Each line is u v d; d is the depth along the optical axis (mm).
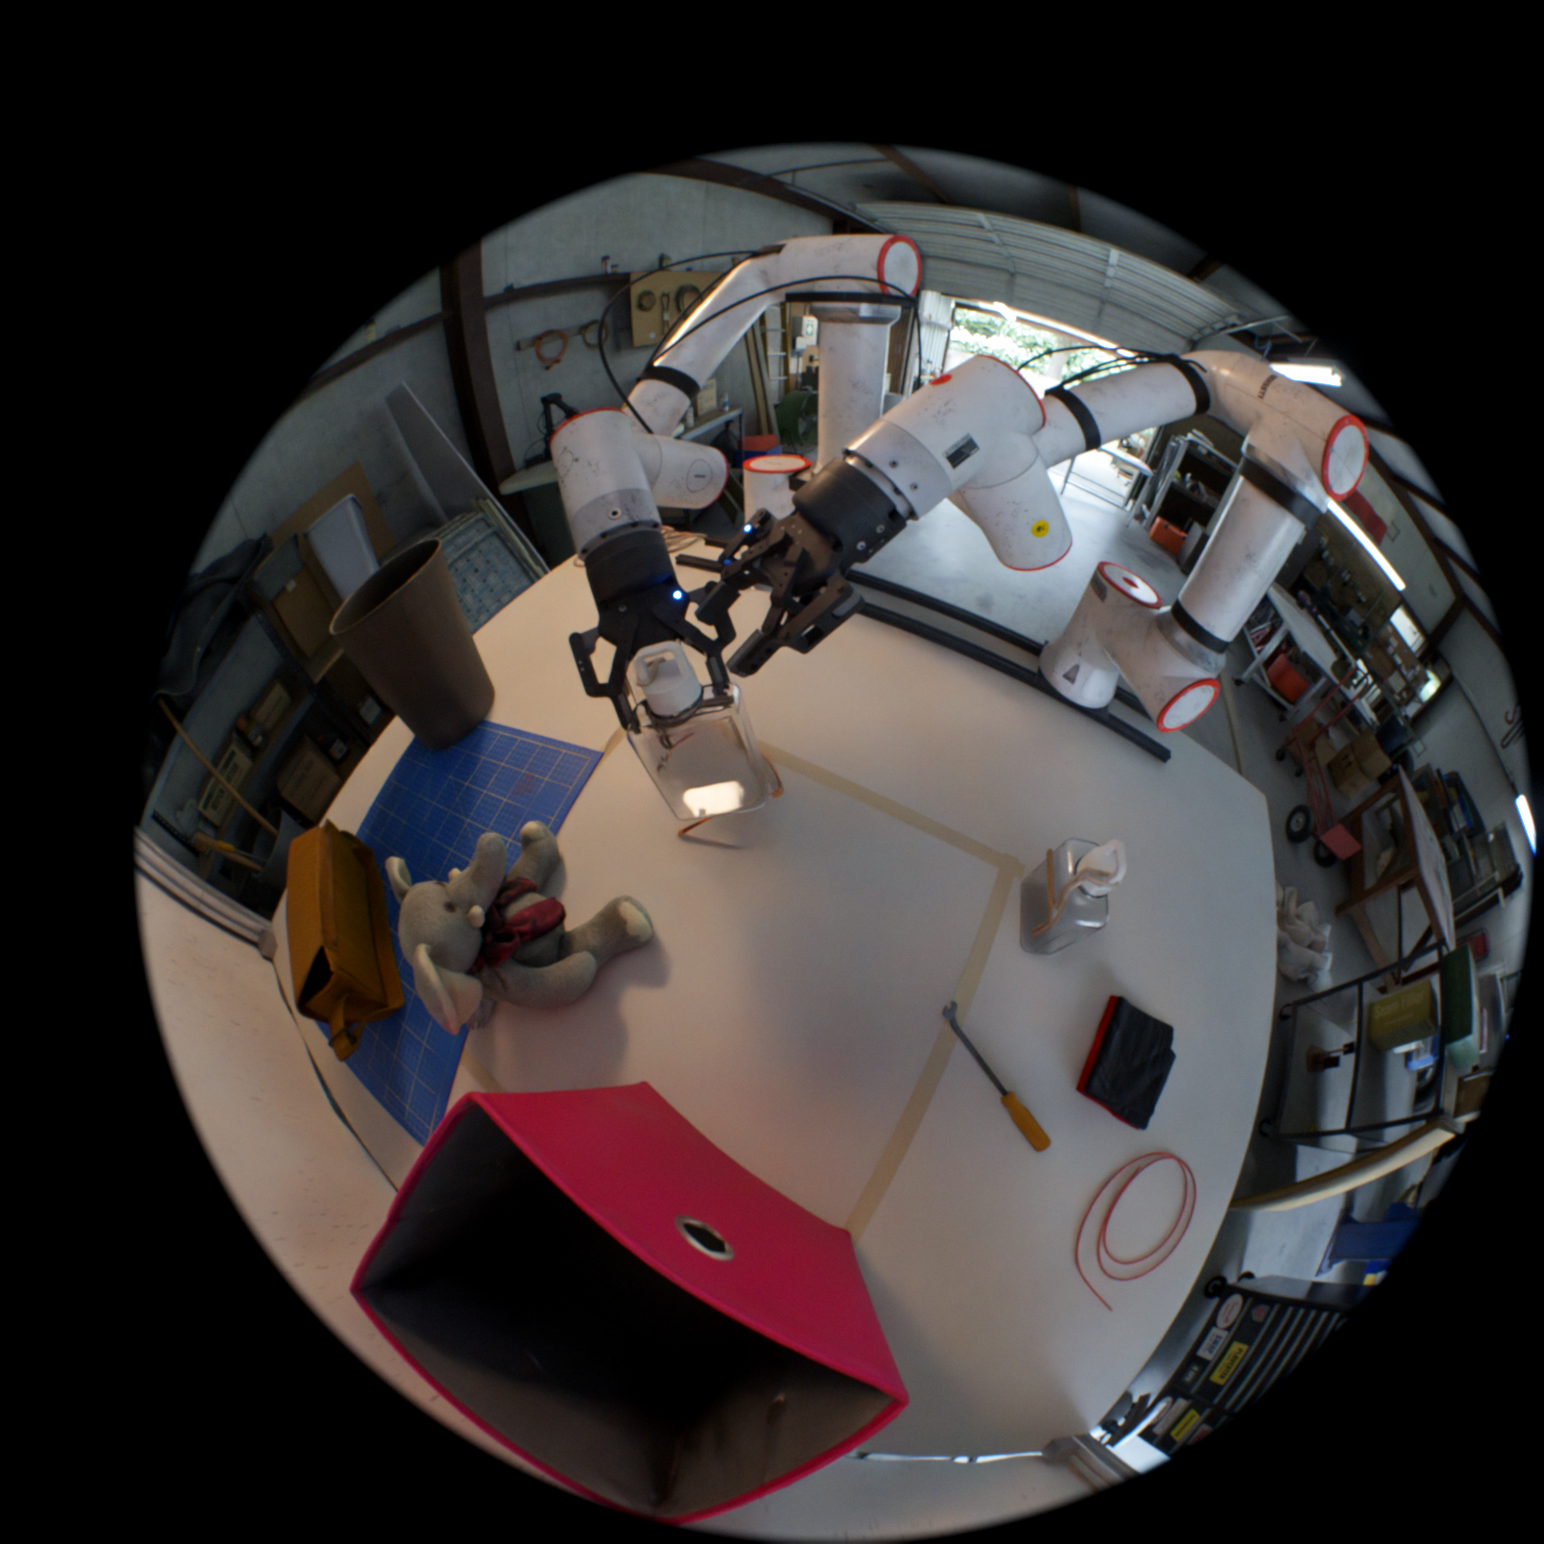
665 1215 174
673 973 448
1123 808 595
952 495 325
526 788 529
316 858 289
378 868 448
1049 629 2288
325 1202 124
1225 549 285
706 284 1422
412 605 336
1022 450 216
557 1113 196
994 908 509
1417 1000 510
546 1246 275
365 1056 326
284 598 601
